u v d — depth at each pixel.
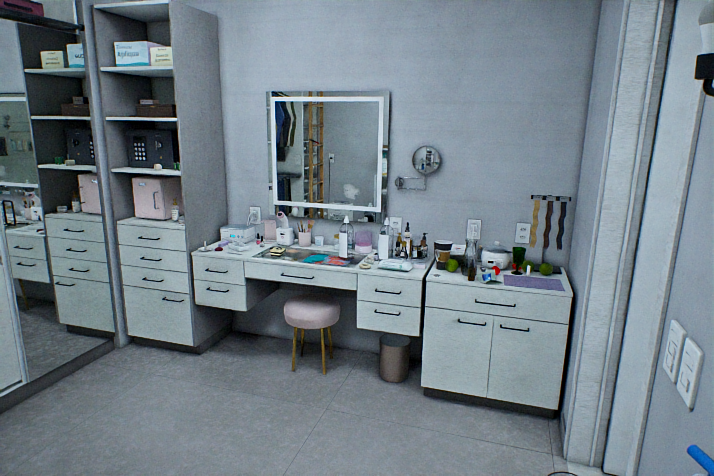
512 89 2.749
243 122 3.308
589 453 2.293
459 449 2.406
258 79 3.204
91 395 2.828
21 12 2.508
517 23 2.666
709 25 0.796
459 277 2.660
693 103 1.076
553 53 2.646
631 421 2.156
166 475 2.202
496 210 2.926
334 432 2.523
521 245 2.928
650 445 1.192
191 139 3.023
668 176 1.900
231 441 2.441
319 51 3.038
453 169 2.949
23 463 2.265
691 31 1.774
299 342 3.543
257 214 3.426
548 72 2.674
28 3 2.717
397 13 2.846
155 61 2.972
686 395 0.981
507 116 2.789
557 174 2.777
